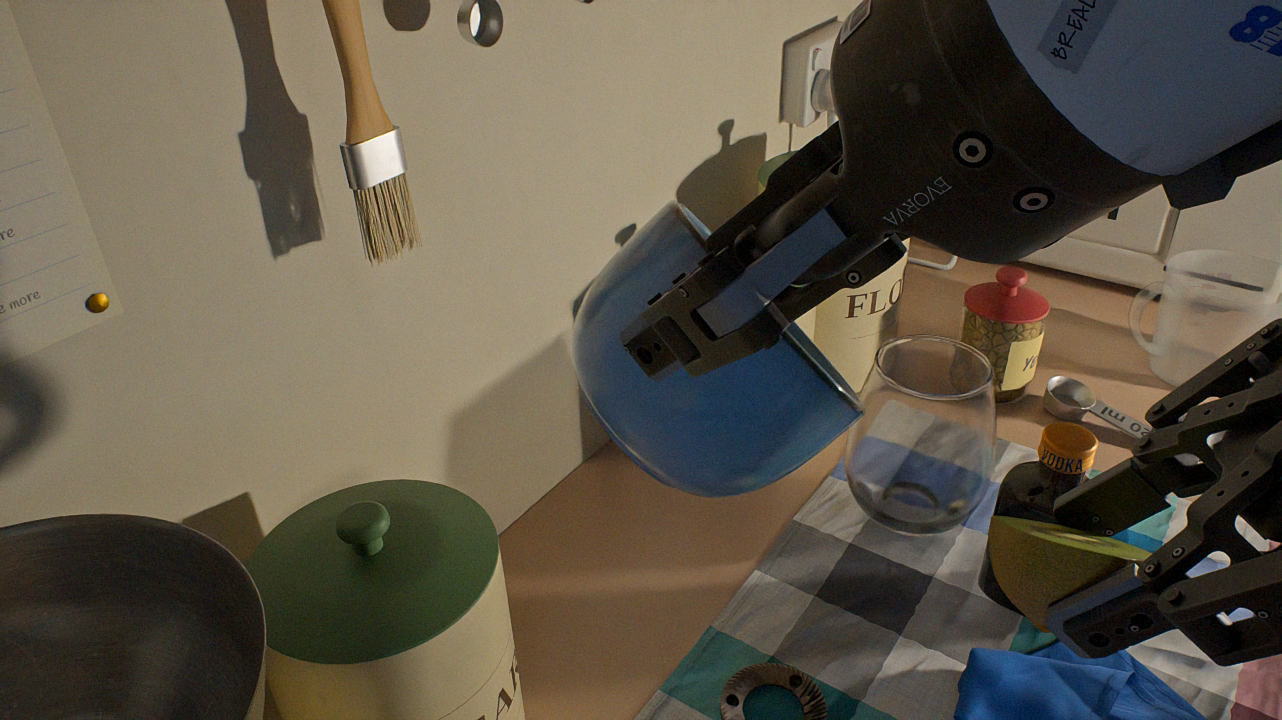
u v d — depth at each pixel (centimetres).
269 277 48.5
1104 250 98.2
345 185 50.8
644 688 60.1
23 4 35.8
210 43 42.3
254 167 45.9
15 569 36.4
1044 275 104.5
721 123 82.0
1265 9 15.7
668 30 71.3
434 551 46.2
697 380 32.8
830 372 40.9
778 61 87.3
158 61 40.6
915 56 19.9
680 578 68.0
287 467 53.2
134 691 36.6
